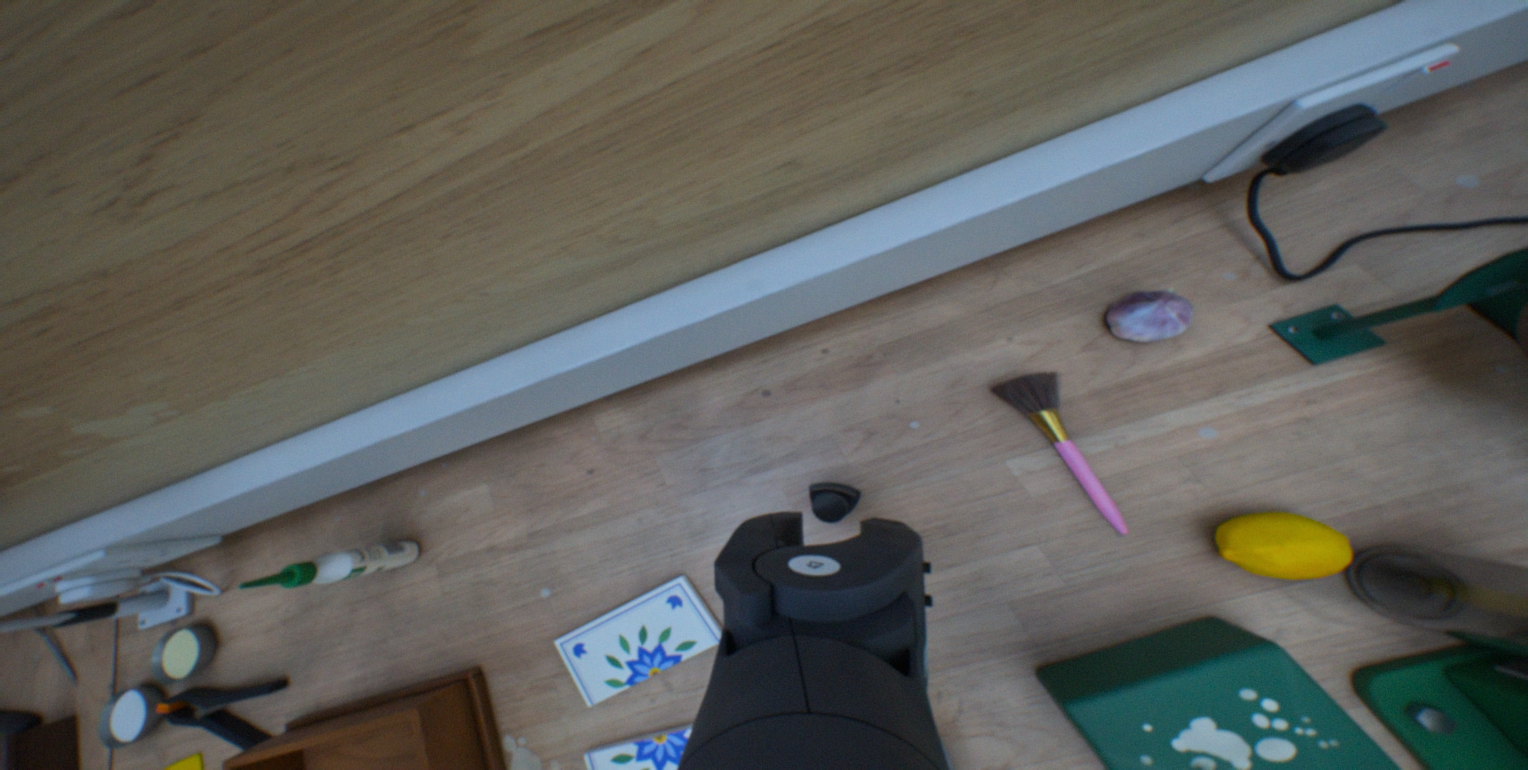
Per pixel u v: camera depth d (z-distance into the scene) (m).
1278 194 0.423
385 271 0.245
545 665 0.459
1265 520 0.329
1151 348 0.411
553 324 0.357
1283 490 0.360
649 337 0.348
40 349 0.224
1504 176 0.386
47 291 0.195
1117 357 0.416
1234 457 0.374
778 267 0.339
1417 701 0.302
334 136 0.169
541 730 0.442
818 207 0.312
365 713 0.450
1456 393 0.352
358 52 0.147
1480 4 0.276
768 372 0.493
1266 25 0.271
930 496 0.420
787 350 0.495
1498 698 0.277
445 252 0.245
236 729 0.508
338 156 0.177
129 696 0.556
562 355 0.362
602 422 0.524
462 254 0.250
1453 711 0.297
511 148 0.197
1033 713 0.357
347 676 0.508
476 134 0.186
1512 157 0.388
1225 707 0.291
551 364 0.362
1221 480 0.372
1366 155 0.415
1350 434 0.361
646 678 0.424
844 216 0.334
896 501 0.425
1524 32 0.300
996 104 0.265
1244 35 0.274
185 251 0.197
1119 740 0.298
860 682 0.120
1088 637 0.363
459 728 0.430
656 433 0.503
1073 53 0.245
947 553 0.403
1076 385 0.417
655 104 0.197
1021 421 0.420
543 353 0.367
